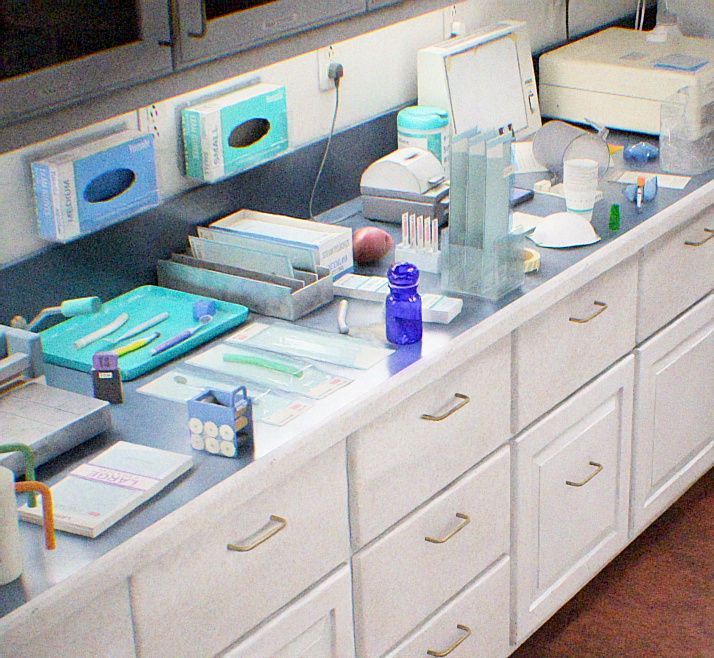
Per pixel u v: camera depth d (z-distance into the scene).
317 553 2.781
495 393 3.188
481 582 3.316
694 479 4.187
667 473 4.035
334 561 2.832
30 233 2.920
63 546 2.333
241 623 2.638
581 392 3.523
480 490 3.224
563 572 3.658
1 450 2.316
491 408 3.188
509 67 3.977
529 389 3.305
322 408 2.740
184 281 3.167
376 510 2.911
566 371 3.428
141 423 2.686
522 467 3.355
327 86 3.556
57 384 2.820
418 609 3.120
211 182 3.291
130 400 2.764
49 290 2.965
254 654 2.688
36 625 2.198
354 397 2.778
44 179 2.868
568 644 3.746
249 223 3.337
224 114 3.189
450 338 3.005
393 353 2.943
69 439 2.575
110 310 3.100
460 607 3.262
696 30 4.617
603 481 3.712
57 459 2.572
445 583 3.187
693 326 3.956
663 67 4.078
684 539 4.172
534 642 3.753
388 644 3.053
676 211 3.672
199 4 2.685
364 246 3.298
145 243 3.155
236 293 3.114
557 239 3.435
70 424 2.570
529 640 3.760
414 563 3.068
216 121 3.173
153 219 3.159
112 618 2.362
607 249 3.430
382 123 3.740
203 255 3.196
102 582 2.294
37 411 2.605
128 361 2.897
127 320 3.064
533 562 3.512
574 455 3.553
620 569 4.040
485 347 3.116
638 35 4.405
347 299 3.172
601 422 3.633
